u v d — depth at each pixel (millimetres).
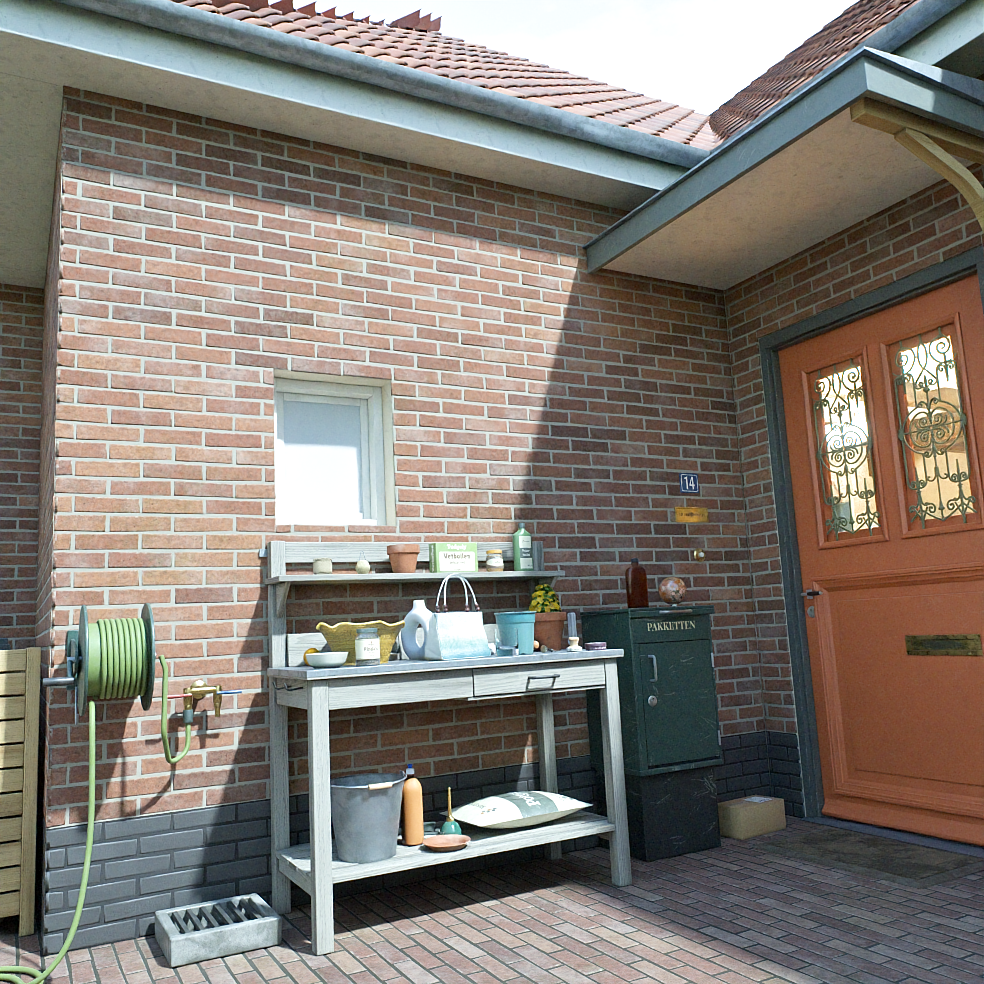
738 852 3657
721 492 4518
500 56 6991
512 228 4151
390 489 3710
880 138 3293
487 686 3122
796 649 4270
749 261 4374
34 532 4884
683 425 4463
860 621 4045
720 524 4483
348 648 3085
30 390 4984
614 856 3287
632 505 4232
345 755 3390
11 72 3189
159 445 3243
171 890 3033
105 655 2737
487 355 3973
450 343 3896
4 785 3094
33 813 3110
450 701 3628
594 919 2918
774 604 4378
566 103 4866
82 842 2928
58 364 3119
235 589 3292
